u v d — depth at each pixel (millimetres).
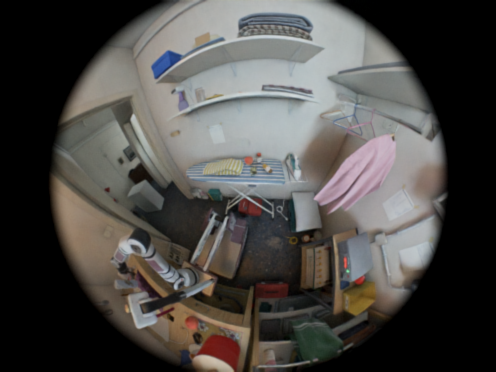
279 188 1397
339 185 367
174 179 1300
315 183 1210
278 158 1004
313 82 337
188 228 1312
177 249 914
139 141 993
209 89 496
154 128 691
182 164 1236
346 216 579
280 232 1217
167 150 1026
